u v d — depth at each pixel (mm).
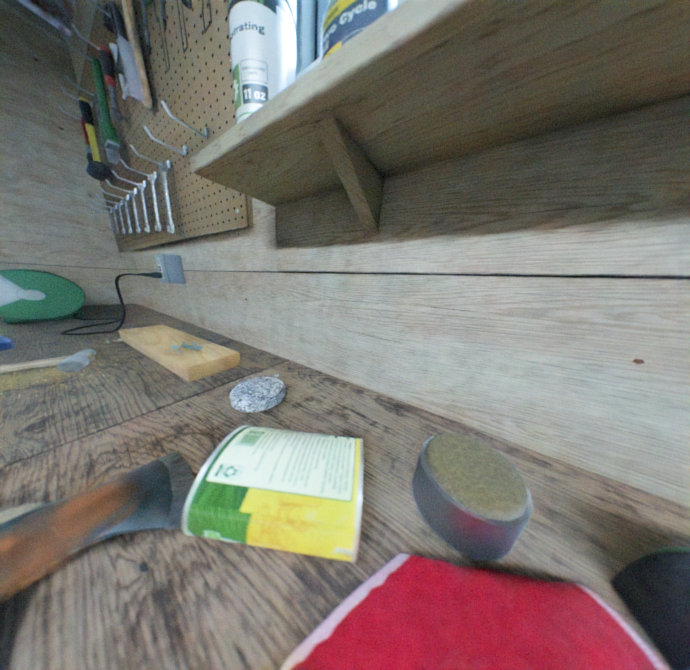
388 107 147
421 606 106
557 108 141
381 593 111
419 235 239
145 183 618
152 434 215
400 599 109
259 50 184
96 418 234
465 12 94
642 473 181
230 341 539
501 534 117
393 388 309
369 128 168
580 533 144
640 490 178
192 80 377
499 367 225
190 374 320
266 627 99
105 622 98
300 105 149
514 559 129
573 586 113
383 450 208
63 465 176
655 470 176
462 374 248
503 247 199
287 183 270
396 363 297
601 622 99
